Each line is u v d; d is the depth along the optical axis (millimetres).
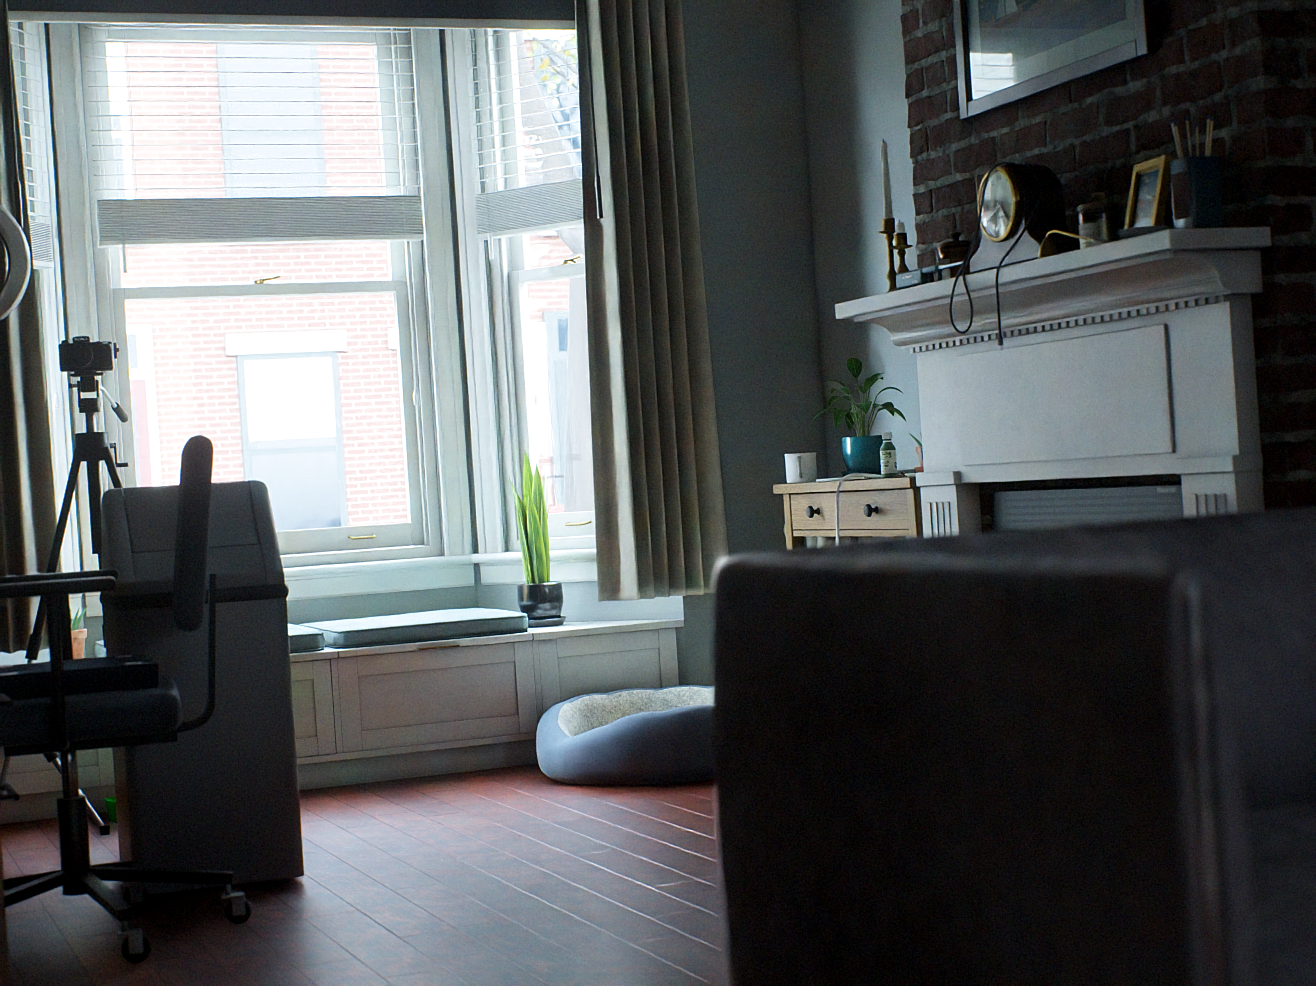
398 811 5537
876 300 4977
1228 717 1256
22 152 6154
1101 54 4413
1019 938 1402
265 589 4545
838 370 6535
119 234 6425
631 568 6243
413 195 6750
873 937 1596
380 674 6138
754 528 6553
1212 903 1244
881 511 5483
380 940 3934
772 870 1761
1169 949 1257
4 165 5669
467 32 6783
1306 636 1911
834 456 6596
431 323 6810
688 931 3839
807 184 6640
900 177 6099
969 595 1449
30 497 5684
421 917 4124
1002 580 1413
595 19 6250
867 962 1608
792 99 6628
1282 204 4005
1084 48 4498
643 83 6330
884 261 6219
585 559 6617
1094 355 4453
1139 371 4308
